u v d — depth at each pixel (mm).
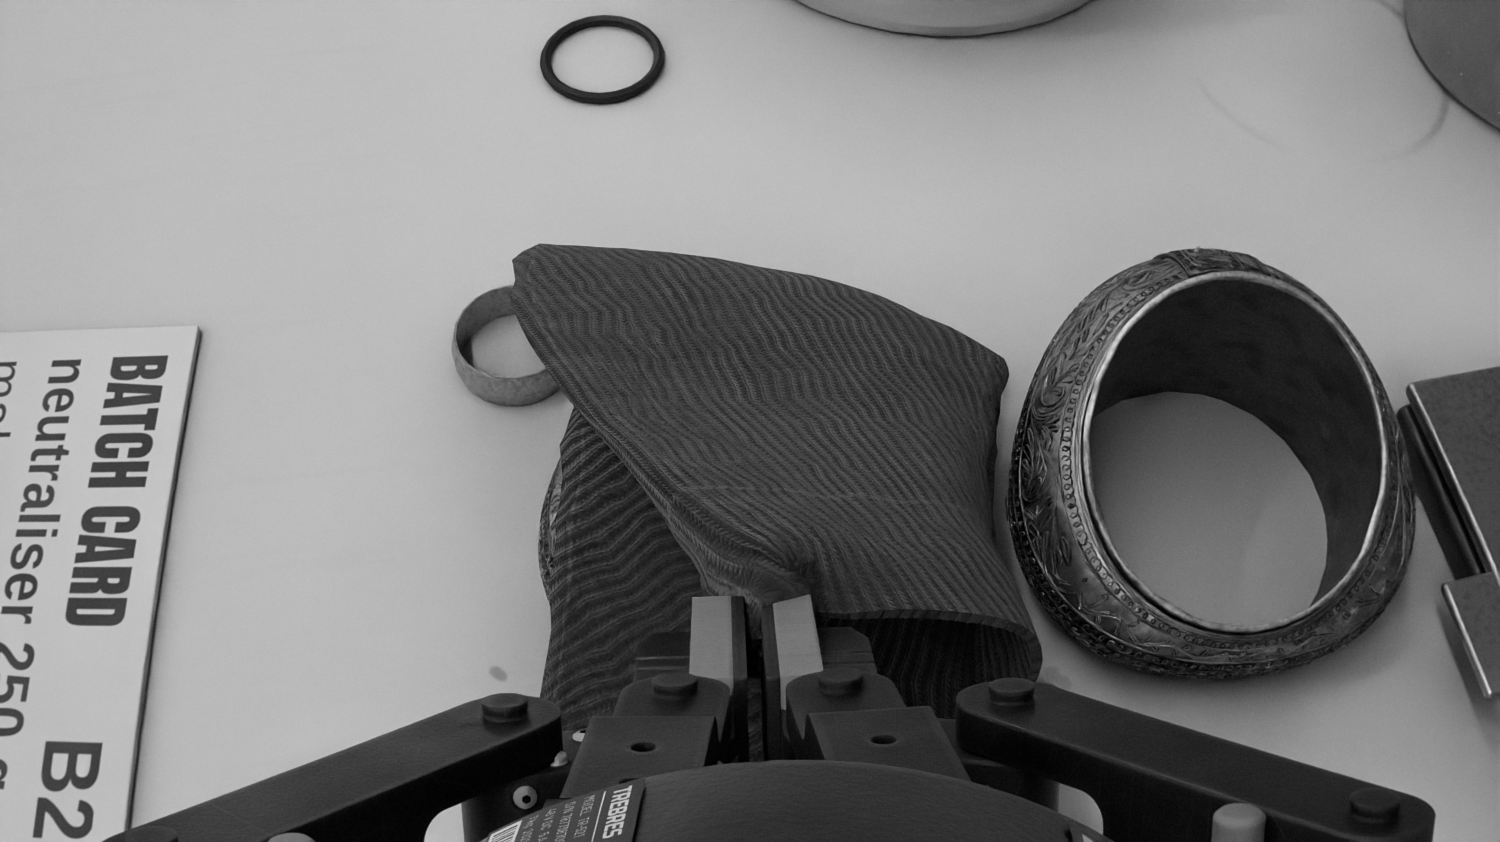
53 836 300
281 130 400
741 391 296
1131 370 340
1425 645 324
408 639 326
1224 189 389
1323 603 303
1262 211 386
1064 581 310
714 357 303
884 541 260
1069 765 183
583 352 293
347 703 319
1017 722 189
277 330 367
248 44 417
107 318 370
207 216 386
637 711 197
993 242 380
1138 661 311
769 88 406
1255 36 418
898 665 278
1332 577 322
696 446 272
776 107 403
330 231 383
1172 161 394
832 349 312
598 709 279
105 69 414
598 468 285
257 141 399
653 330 305
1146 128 400
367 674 322
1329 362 319
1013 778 192
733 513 250
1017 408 356
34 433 350
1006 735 190
